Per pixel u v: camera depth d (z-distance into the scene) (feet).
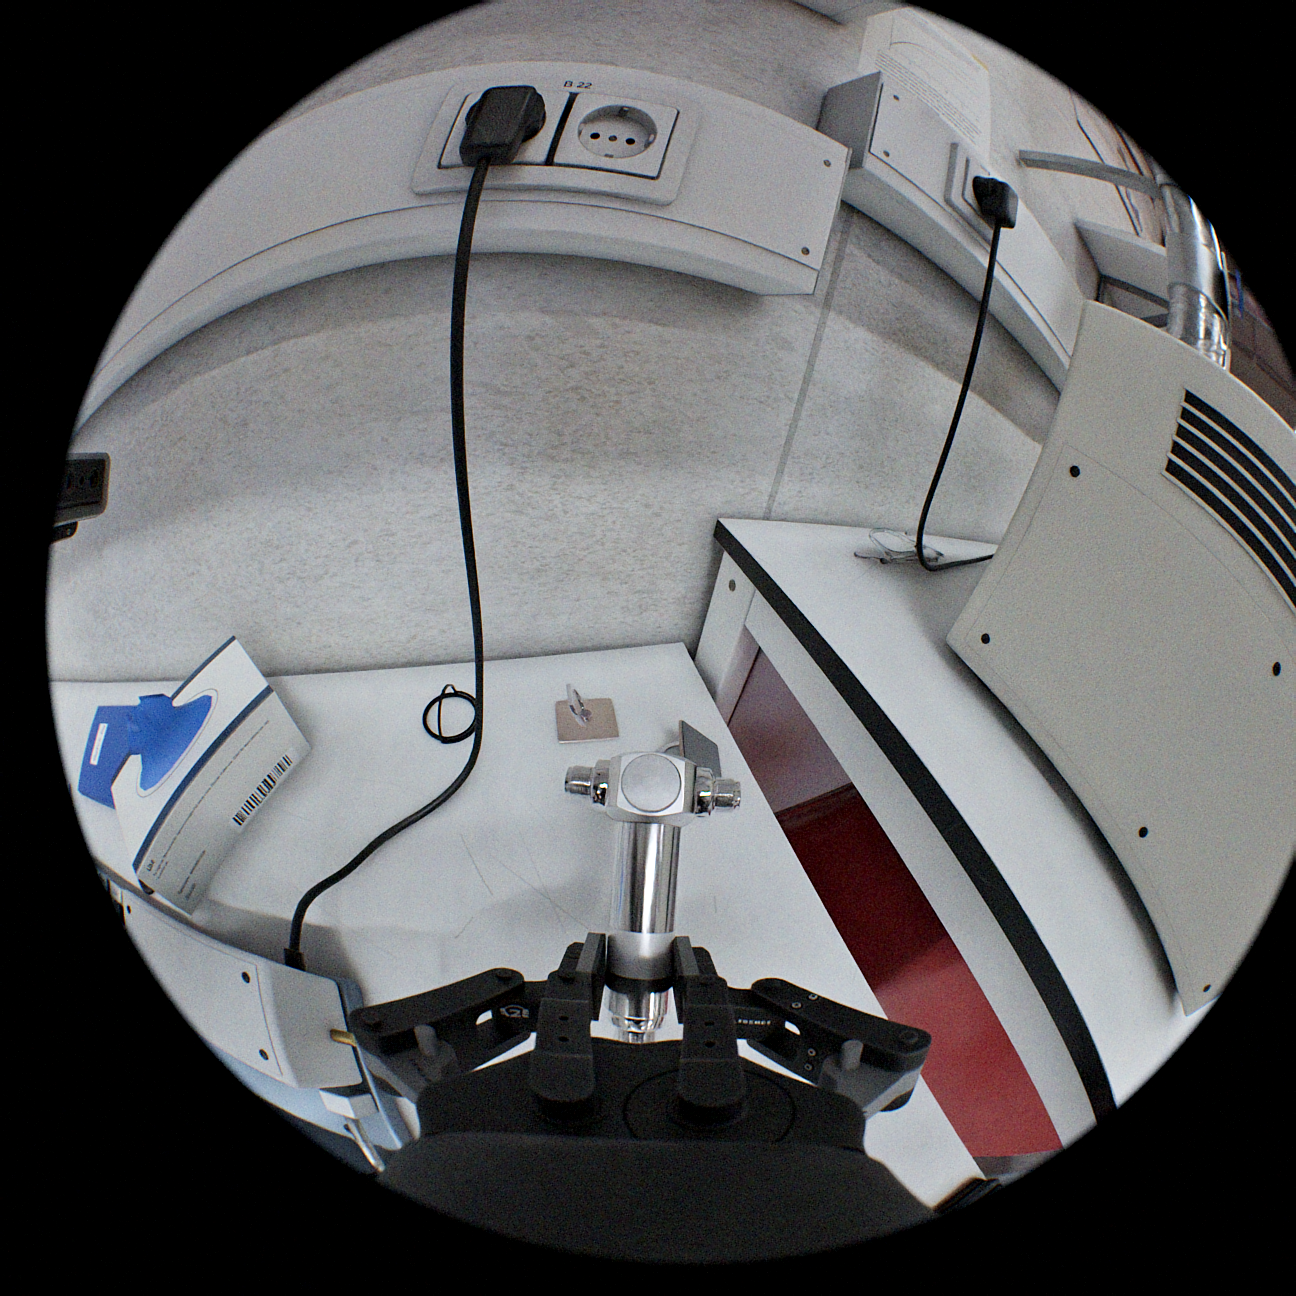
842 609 0.921
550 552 1.081
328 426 0.608
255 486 0.564
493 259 0.556
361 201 0.221
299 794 0.637
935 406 1.218
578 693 1.104
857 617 0.908
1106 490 0.426
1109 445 0.399
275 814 0.557
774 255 0.566
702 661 1.395
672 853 0.452
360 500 0.756
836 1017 0.204
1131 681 0.404
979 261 0.634
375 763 0.808
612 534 1.122
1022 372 1.233
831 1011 0.215
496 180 0.304
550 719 1.089
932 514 1.598
